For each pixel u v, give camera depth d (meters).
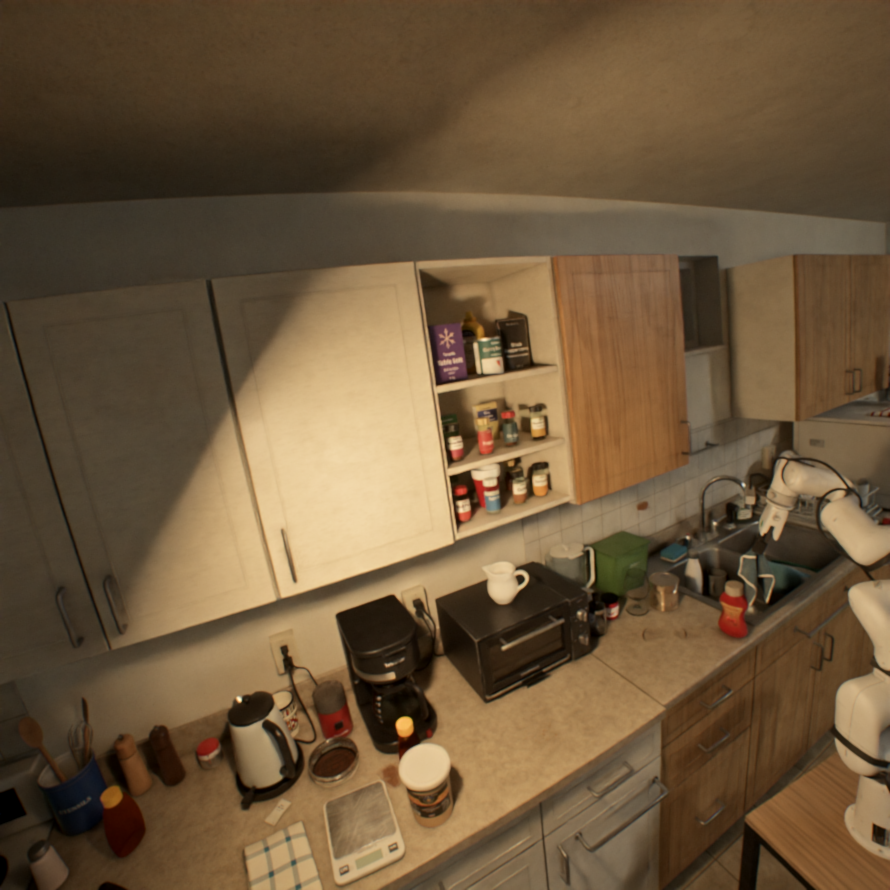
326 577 1.025
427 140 1.008
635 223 1.743
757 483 2.322
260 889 0.829
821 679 1.653
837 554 1.801
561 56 0.740
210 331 0.865
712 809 1.402
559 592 1.389
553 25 0.656
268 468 0.944
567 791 1.039
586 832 1.098
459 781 1.037
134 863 0.908
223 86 0.687
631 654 1.379
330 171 1.096
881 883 0.791
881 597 0.814
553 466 1.382
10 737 1.031
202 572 0.908
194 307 0.847
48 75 0.578
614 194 1.611
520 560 1.679
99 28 0.519
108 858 0.922
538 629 1.245
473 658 1.262
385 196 1.308
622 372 1.351
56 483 0.779
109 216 1.020
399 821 0.954
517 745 1.116
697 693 1.252
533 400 1.405
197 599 0.909
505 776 1.032
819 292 1.830
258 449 0.931
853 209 2.245
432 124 0.934
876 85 0.922
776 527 1.194
